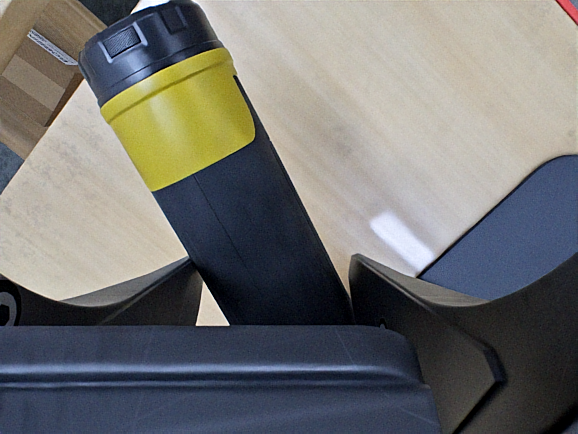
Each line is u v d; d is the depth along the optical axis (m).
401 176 0.249
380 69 0.232
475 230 0.253
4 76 0.793
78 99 0.244
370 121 0.240
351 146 0.245
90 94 0.243
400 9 0.223
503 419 0.058
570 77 0.229
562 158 0.239
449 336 0.071
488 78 0.231
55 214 0.265
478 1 0.221
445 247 0.260
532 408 0.052
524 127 0.238
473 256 0.258
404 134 0.242
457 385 0.069
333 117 0.241
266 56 0.233
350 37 0.228
